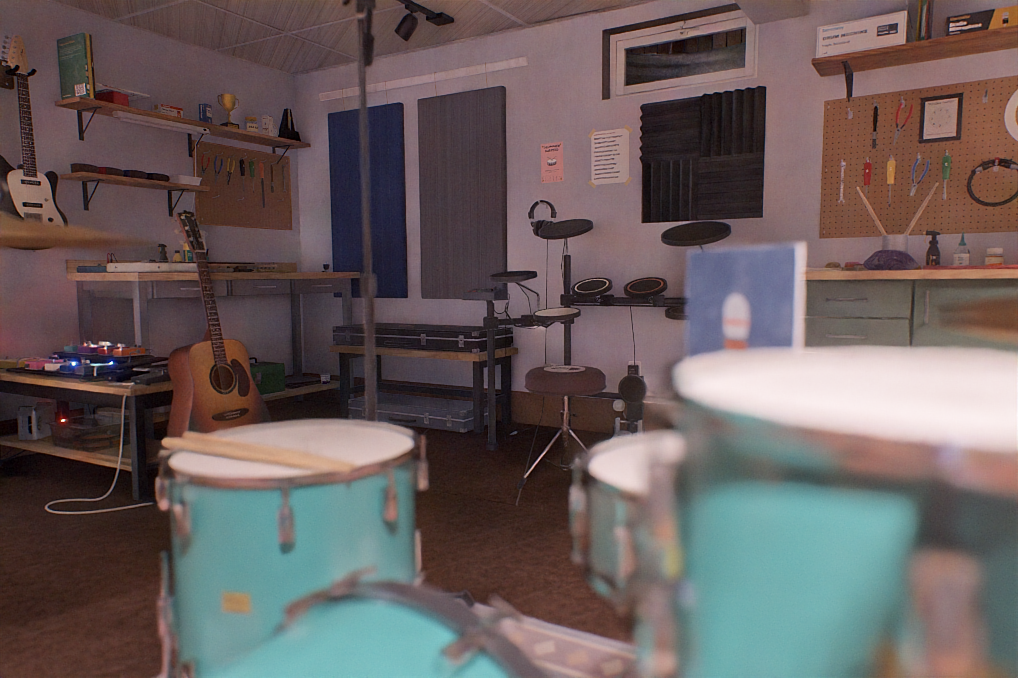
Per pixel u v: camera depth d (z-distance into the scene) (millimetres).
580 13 3948
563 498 2891
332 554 1124
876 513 315
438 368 4642
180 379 2795
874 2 3260
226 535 1101
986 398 413
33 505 2902
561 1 3750
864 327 2847
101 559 2338
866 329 2844
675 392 422
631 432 3690
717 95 3590
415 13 3903
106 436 3435
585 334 4093
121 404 2967
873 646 320
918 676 289
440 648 703
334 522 1122
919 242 3235
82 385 3013
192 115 4438
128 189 4117
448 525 2594
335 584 861
